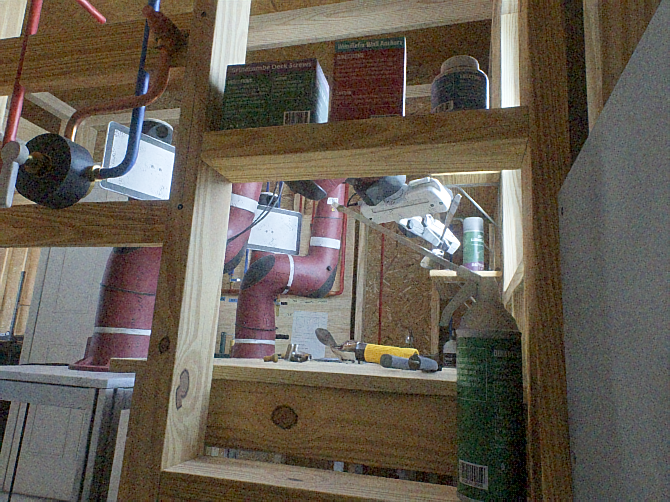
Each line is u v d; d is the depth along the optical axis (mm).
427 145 523
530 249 486
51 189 663
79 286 2973
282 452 616
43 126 3618
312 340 2603
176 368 550
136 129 687
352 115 579
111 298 1054
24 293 7979
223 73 657
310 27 2440
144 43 715
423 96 2760
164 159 1197
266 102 600
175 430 548
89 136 3395
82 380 838
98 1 2532
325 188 935
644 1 390
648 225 234
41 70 762
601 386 318
